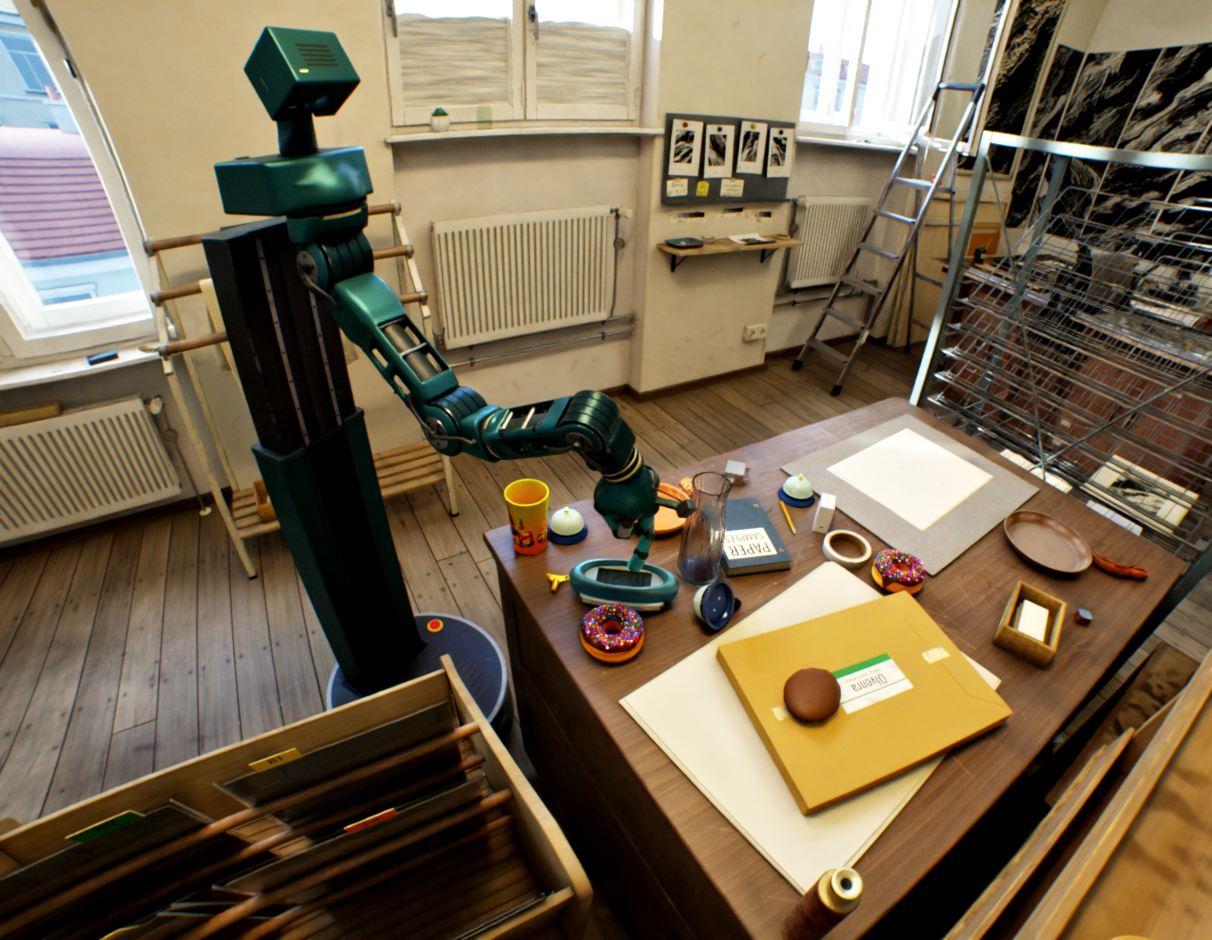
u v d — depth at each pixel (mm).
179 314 1988
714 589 961
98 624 1895
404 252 2053
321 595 1292
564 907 656
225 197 778
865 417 1610
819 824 678
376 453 2621
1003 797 1526
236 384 2249
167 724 1601
